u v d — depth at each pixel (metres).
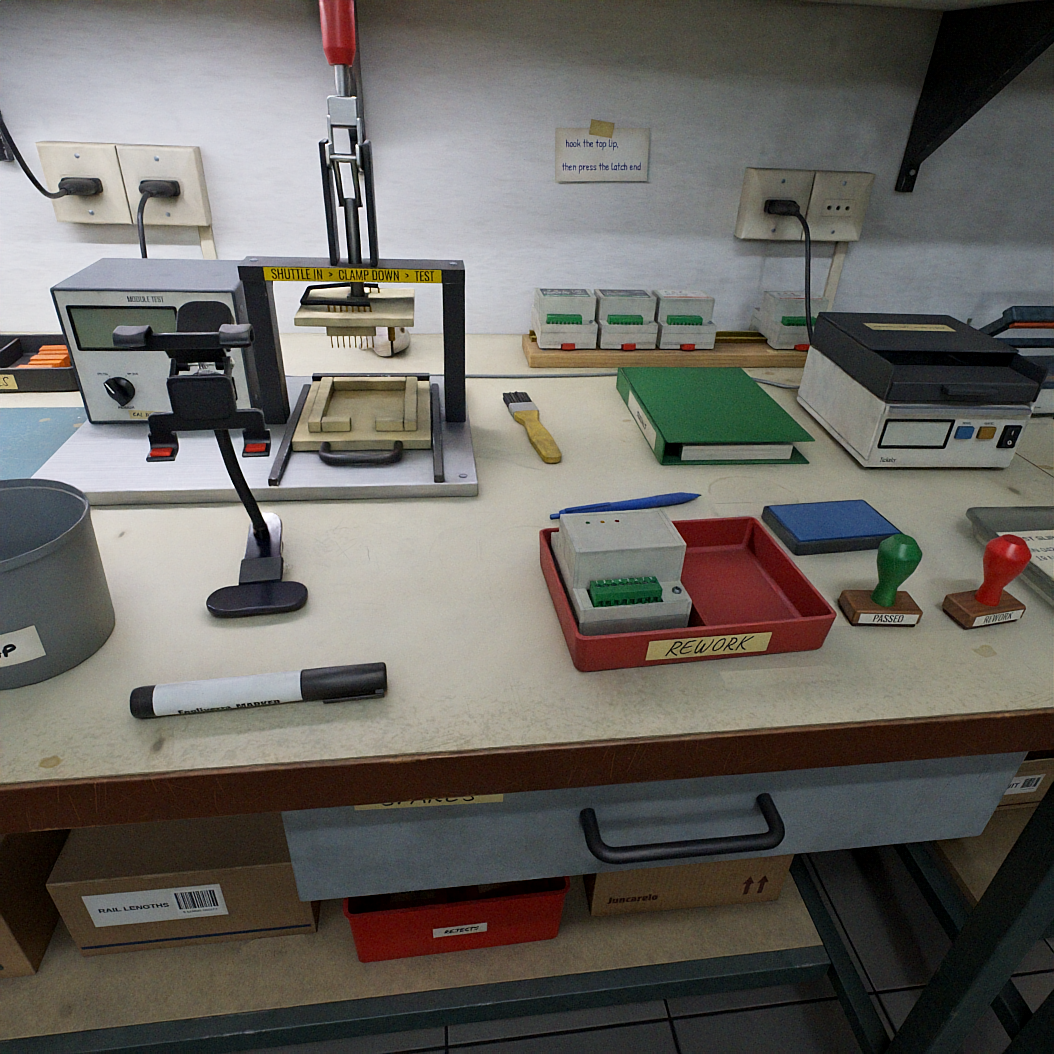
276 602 0.477
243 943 0.982
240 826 0.953
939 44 0.899
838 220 0.981
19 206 0.873
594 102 0.896
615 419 0.785
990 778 0.512
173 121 0.849
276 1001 0.923
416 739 0.396
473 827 0.465
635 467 0.689
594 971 0.973
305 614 0.482
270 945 0.981
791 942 1.017
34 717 0.397
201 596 0.493
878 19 0.889
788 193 0.954
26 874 0.923
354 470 0.628
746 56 0.891
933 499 0.661
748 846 0.454
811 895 1.098
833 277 1.044
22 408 0.735
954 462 0.704
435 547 0.557
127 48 0.808
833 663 0.464
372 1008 0.922
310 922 0.983
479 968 0.968
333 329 0.638
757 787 0.482
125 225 0.899
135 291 0.628
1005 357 0.713
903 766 0.491
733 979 0.984
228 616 0.476
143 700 0.391
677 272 1.019
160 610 0.478
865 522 0.593
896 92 0.935
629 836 0.492
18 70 0.806
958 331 0.745
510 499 0.626
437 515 0.597
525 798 0.457
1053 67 0.944
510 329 1.030
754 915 1.048
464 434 0.701
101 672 0.428
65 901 0.894
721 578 0.532
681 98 0.906
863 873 1.334
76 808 0.371
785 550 0.576
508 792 0.409
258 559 0.508
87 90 0.823
